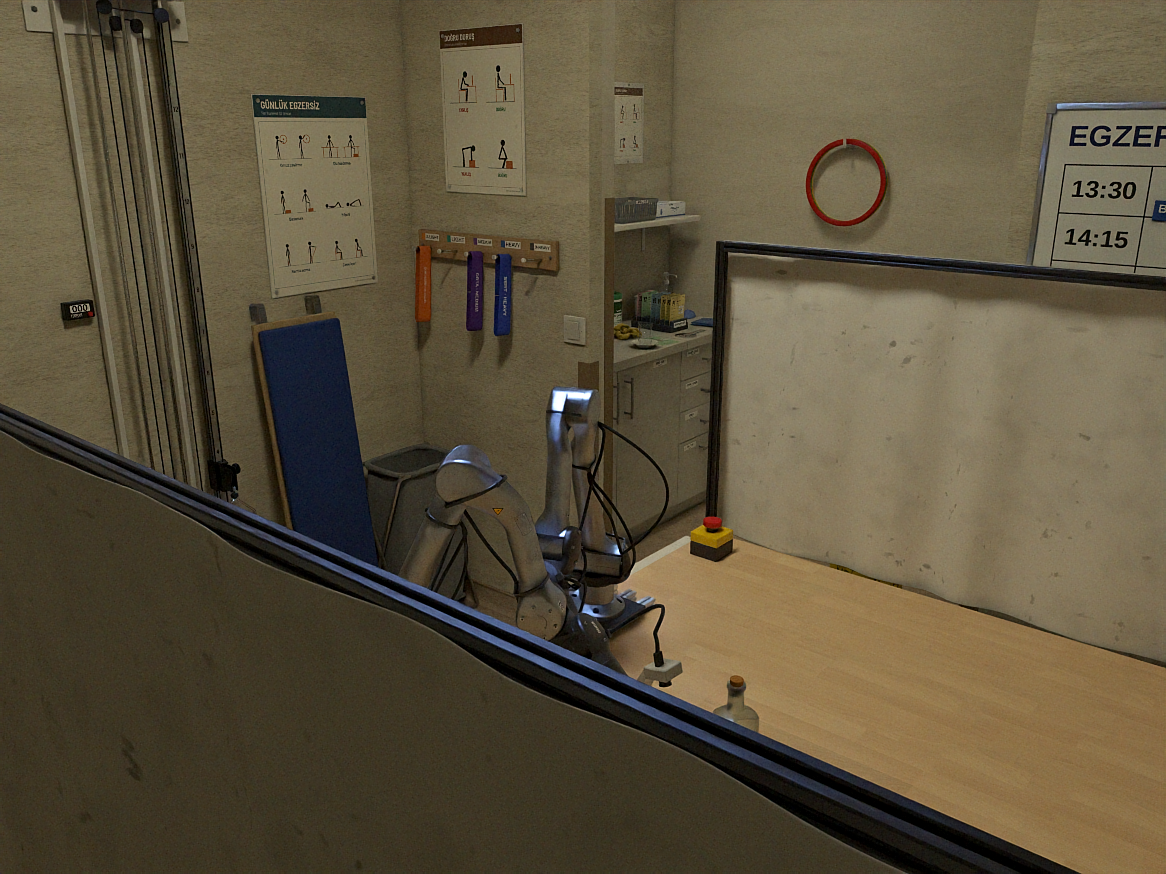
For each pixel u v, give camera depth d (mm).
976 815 1312
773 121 4170
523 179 3011
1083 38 1985
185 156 2588
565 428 1537
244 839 647
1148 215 1977
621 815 399
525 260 2961
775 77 4116
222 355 2910
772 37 4082
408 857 523
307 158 3004
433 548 1316
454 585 3510
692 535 2100
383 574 516
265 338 2888
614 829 403
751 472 2142
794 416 2027
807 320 1960
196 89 2692
